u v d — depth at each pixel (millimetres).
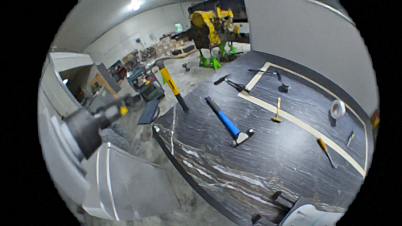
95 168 274
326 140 238
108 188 262
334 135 221
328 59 341
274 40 702
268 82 576
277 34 626
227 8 2557
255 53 906
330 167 153
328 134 247
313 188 151
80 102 2087
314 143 267
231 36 2363
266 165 303
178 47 5431
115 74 5600
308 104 393
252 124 429
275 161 300
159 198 622
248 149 364
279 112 426
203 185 312
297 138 319
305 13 233
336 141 197
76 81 1572
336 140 199
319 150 235
